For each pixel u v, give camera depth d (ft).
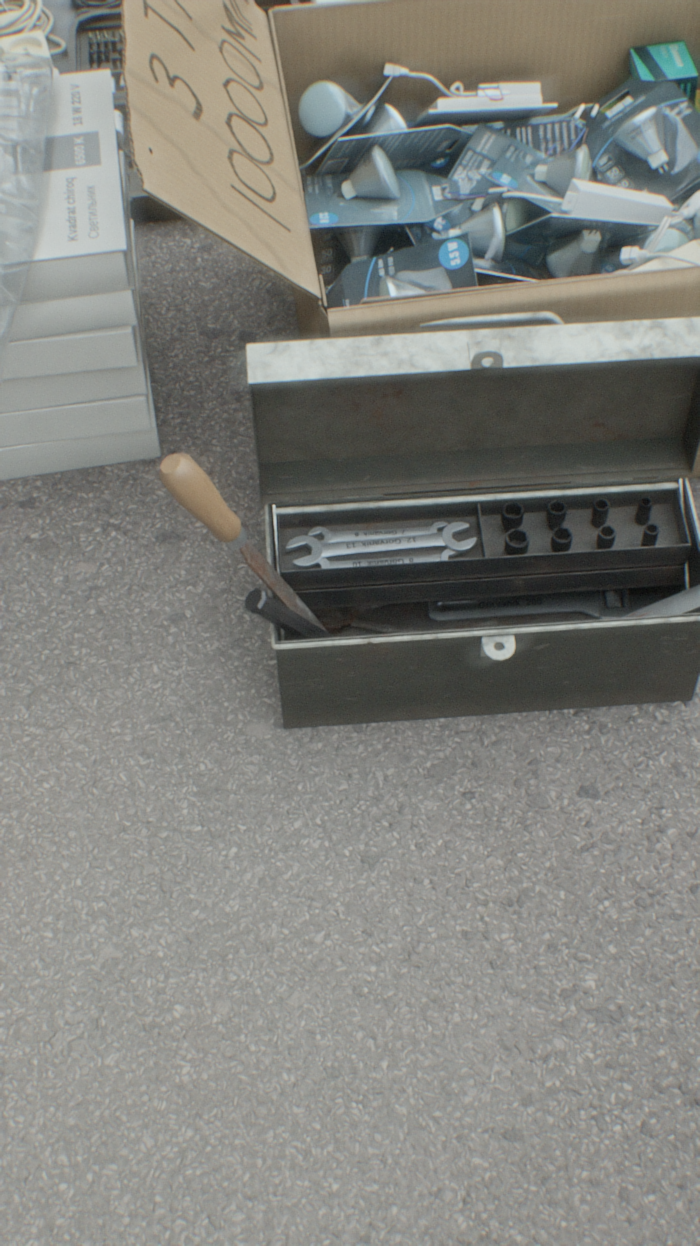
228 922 4.017
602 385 4.125
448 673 4.161
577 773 4.237
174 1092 3.772
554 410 4.195
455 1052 3.815
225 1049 3.830
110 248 4.191
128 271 4.341
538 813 4.173
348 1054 3.818
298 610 4.141
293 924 4.010
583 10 4.868
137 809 4.202
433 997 3.895
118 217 4.259
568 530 4.180
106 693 4.406
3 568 4.655
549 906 4.024
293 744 4.304
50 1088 3.782
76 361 4.477
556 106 5.158
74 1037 3.853
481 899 4.039
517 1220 3.588
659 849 4.107
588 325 3.927
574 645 4.094
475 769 4.250
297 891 4.061
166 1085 3.782
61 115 4.510
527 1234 3.570
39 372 4.495
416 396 4.112
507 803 4.191
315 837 4.146
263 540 4.694
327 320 4.068
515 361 3.866
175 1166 3.673
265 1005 3.891
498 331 3.920
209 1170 3.666
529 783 4.223
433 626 4.501
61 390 4.582
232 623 4.530
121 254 4.203
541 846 4.119
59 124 4.487
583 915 4.008
